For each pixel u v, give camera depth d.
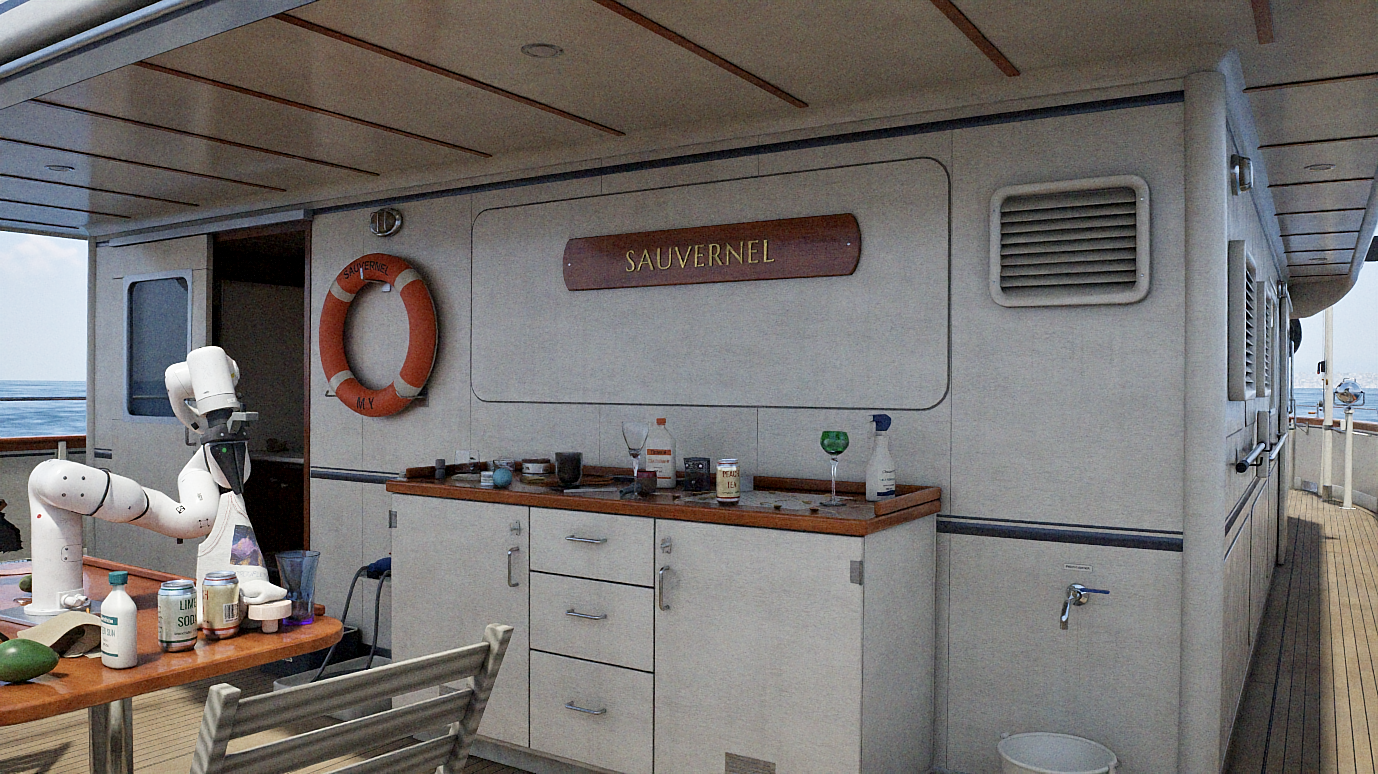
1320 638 4.806
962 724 2.896
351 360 4.335
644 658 2.822
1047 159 2.769
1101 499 2.693
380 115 3.258
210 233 4.866
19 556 6.021
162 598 1.776
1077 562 2.726
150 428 5.126
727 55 2.653
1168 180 2.601
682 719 2.753
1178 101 2.585
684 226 3.406
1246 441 3.658
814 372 3.146
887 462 2.866
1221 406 2.538
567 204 3.680
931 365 2.943
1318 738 3.421
